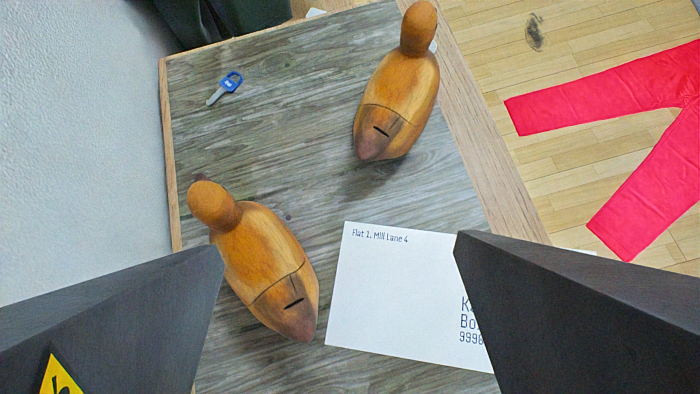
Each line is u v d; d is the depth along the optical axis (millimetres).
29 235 227
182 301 85
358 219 350
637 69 1417
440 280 322
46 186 250
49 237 241
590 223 1233
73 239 260
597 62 1451
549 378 63
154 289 73
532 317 68
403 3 439
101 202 300
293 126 393
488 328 90
